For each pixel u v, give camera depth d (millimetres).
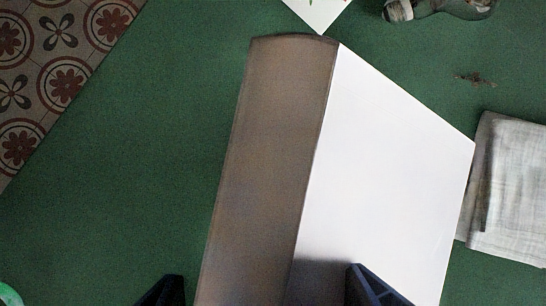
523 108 481
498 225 467
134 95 446
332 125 99
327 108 95
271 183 101
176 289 116
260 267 101
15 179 435
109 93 443
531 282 479
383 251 149
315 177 97
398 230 159
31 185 436
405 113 139
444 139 188
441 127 180
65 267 438
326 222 107
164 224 447
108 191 442
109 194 442
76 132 440
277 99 102
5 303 418
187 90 450
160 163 447
